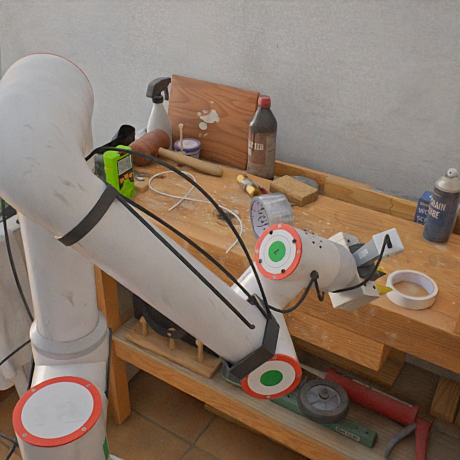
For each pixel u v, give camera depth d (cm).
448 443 132.3
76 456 72.4
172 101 169.6
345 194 144.3
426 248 120.8
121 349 164.3
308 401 131.8
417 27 125.7
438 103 130.7
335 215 132.1
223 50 155.2
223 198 138.3
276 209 115.1
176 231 61.2
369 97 138.9
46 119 54.9
